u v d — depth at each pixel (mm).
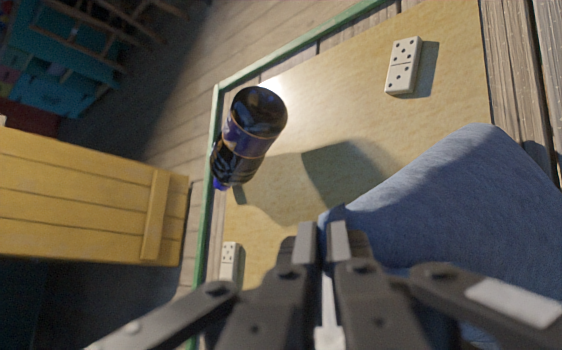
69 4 3263
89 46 3263
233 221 479
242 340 67
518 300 74
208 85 2182
